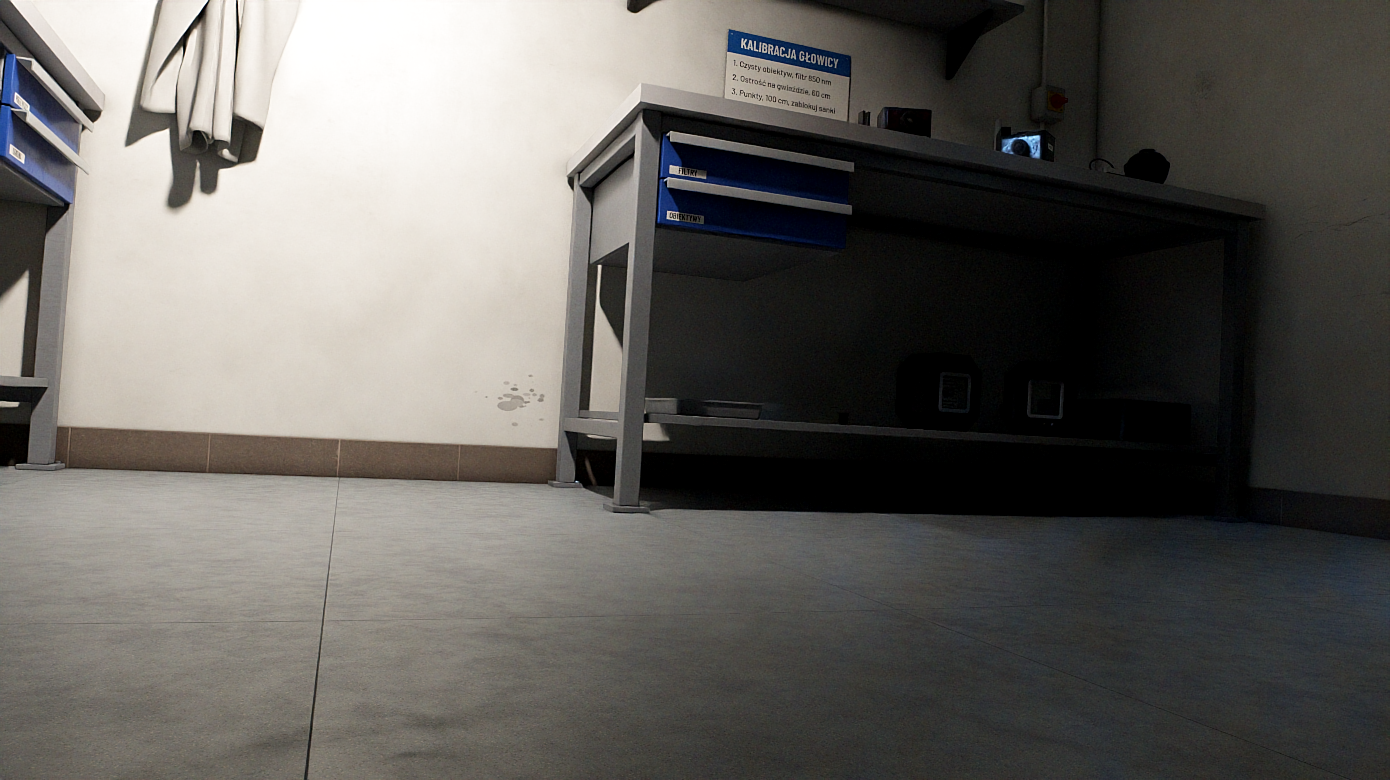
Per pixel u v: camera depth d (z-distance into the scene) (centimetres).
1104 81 326.4
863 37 294.7
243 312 230.9
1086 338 314.5
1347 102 242.8
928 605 108.8
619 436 197.6
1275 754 61.1
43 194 197.4
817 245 211.9
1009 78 314.9
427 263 246.8
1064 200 237.9
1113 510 278.1
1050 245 310.1
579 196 252.6
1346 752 62.1
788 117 205.3
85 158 218.7
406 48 245.2
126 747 51.1
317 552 120.8
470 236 250.9
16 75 170.4
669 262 242.4
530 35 257.0
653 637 85.4
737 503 230.9
